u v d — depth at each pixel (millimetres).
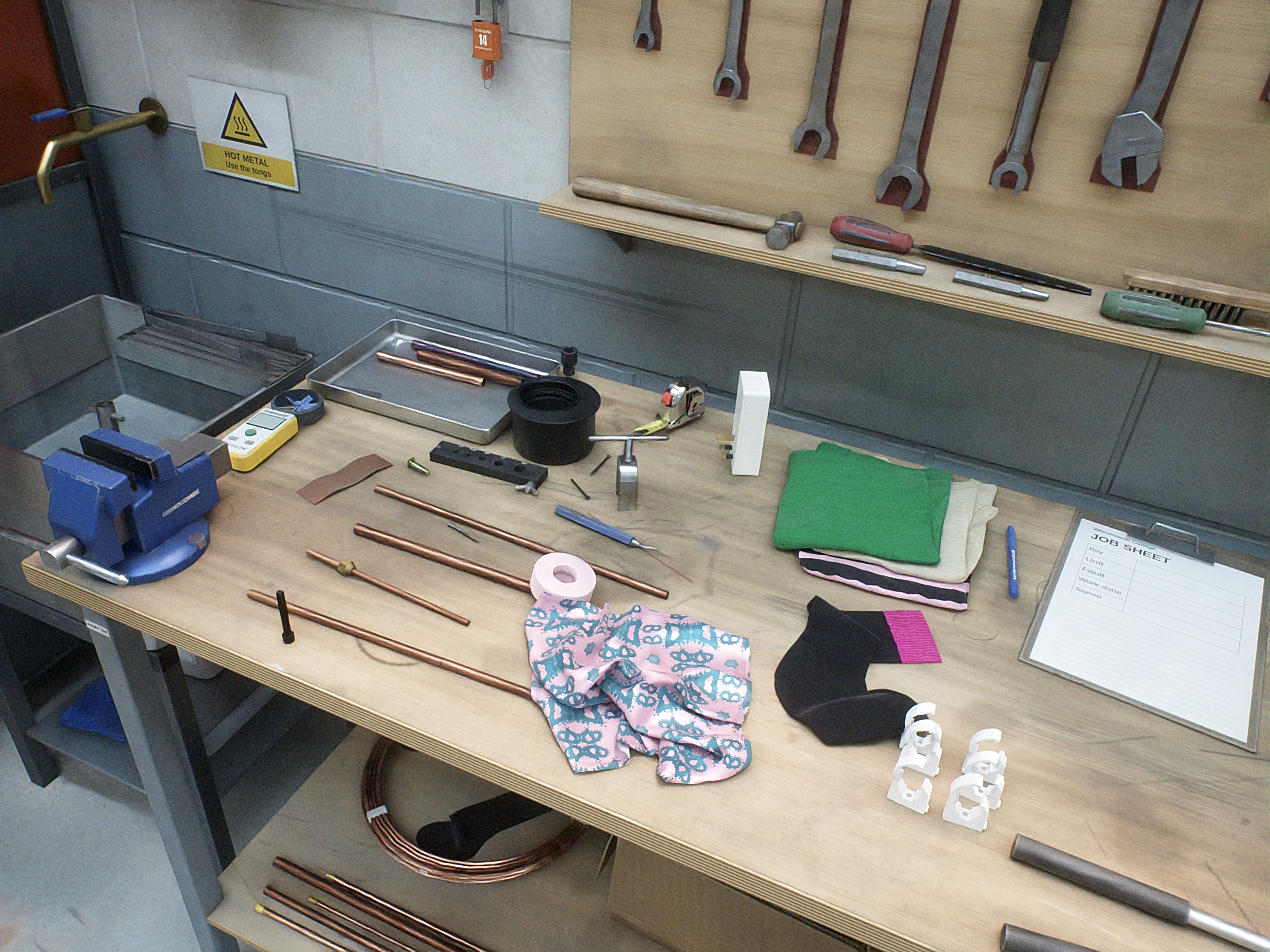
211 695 1943
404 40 1422
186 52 1596
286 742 2050
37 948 1673
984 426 1350
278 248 1728
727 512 1258
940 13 1094
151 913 1734
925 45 1116
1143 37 1039
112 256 1850
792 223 1218
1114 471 1310
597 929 1524
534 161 1432
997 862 864
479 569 1126
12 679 1789
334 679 995
